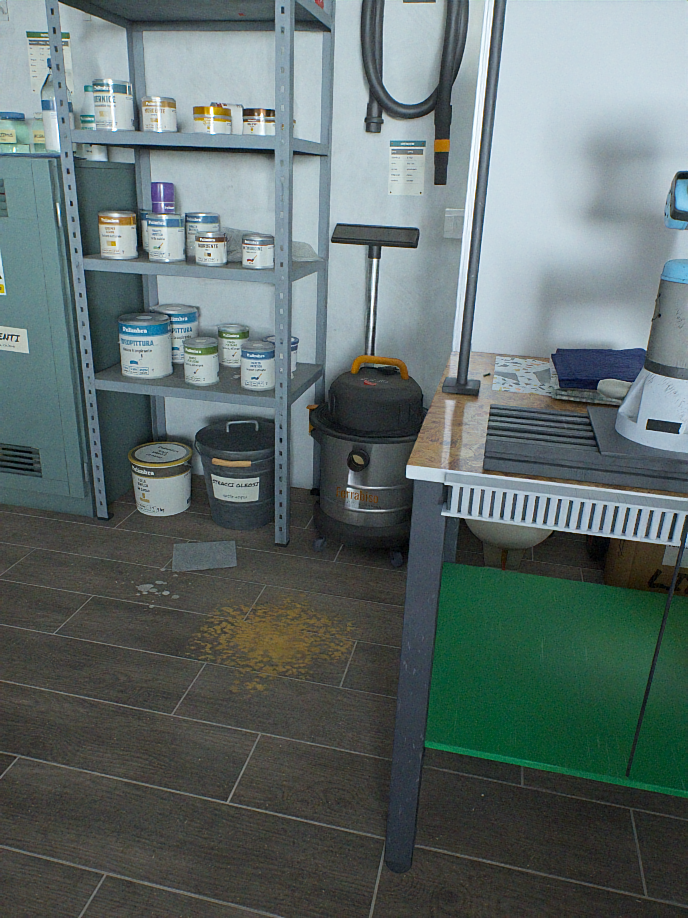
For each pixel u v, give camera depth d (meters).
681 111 1.239
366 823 1.213
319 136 2.083
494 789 1.292
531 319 1.419
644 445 0.829
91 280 2.069
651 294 1.354
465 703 1.161
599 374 1.133
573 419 0.931
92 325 2.101
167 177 2.227
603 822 1.234
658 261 1.331
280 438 2.160
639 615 1.422
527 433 0.871
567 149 1.299
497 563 1.977
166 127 1.790
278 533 2.089
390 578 1.962
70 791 1.252
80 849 1.146
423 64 1.958
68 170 1.869
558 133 1.293
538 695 1.187
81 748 1.345
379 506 1.941
